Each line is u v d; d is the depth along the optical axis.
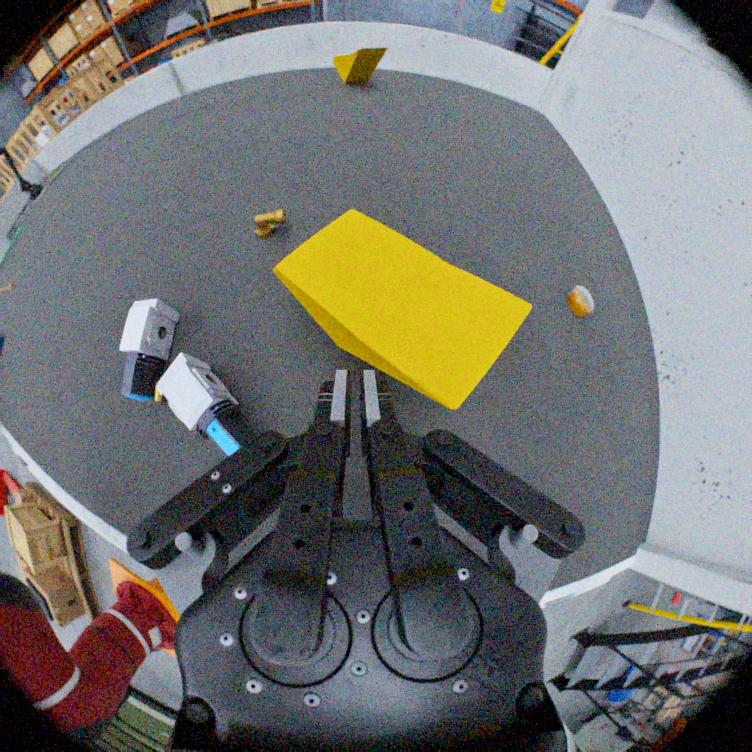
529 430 0.331
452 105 0.554
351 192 0.409
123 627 0.160
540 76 0.480
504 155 0.486
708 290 0.209
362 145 0.451
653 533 0.273
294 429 0.317
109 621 0.148
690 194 0.185
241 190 0.405
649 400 0.356
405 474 0.059
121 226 0.386
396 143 0.459
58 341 0.315
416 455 0.076
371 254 0.228
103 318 0.334
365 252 0.229
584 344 0.369
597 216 0.470
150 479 0.284
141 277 0.355
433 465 0.072
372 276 0.220
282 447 0.070
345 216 0.249
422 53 0.543
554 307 0.380
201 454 0.301
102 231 0.384
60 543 0.712
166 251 0.369
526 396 0.342
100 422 0.293
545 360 0.356
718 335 0.194
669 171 0.218
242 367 0.331
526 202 0.440
